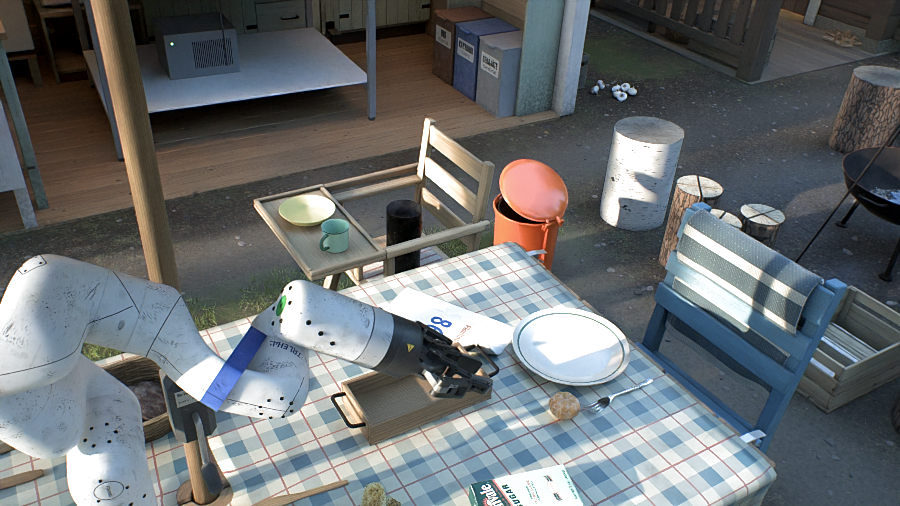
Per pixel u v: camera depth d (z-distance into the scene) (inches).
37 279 31.35
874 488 93.16
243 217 137.89
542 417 59.93
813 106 193.58
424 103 184.46
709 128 179.73
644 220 138.78
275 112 176.16
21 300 30.45
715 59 217.94
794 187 156.94
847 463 96.21
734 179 158.67
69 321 30.84
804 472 94.62
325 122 172.91
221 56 167.63
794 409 103.67
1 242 128.00
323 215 81.96
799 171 163.05
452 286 73.60
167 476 53.70
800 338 69.51
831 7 242.68
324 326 35.04
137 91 36.26
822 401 103.18
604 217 142.43
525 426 59.06
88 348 107.42
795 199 152.71
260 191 145.88
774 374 72.20
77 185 144.49
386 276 79.99
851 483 93.57
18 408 35.70
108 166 151.18
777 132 179.37
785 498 91.22
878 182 139.61
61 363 30.48
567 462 56.28
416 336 37.68
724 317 76.82
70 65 185.62
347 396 58.72
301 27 204.92
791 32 243.48
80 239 129.70
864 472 95.16
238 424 57.95
